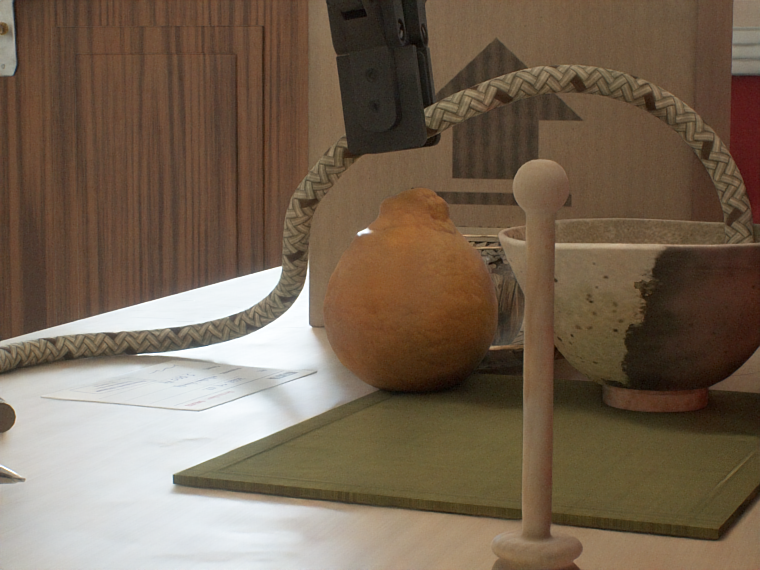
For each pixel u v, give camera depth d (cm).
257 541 49.2
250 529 50.6
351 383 75.3
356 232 91.1
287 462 57.8
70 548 48.4
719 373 66.1
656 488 54.3
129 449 61.5
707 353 64.7
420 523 51.3
